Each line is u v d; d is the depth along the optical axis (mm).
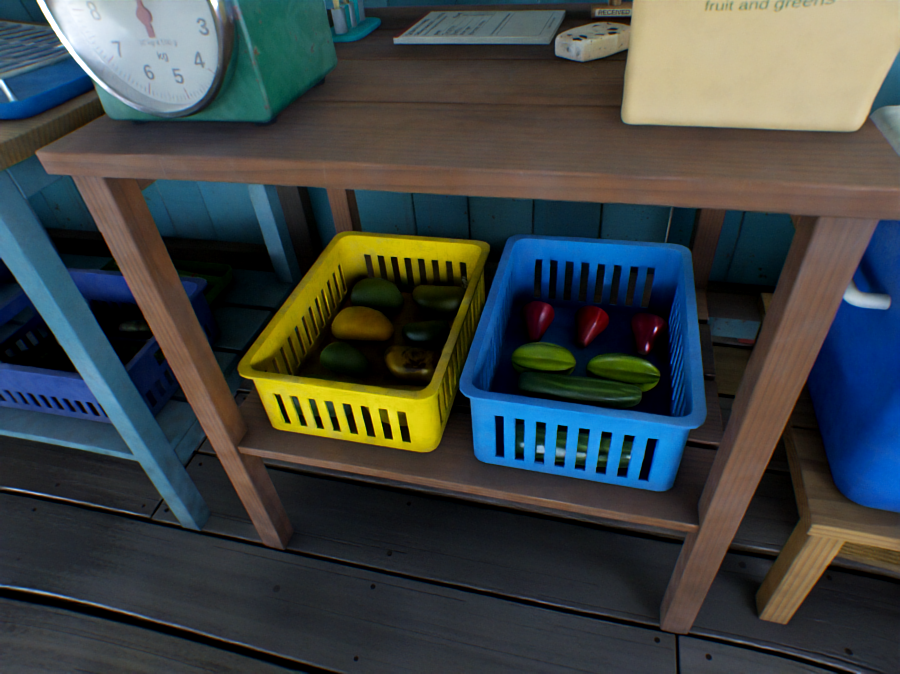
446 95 615
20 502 1214
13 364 1010
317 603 1008
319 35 632
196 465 1258
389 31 841
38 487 1240
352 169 506
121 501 1198
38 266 736
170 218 1596
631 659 904
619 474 805
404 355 935
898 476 691
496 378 960
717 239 1039
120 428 941
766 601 904
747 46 460
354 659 933
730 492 677
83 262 1512
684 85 491
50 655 978
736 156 461
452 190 495
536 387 894
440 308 1053
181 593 1038
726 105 493
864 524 728
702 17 455
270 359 901
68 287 782
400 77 673
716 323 1380
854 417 727
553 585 1006
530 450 791
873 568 987
